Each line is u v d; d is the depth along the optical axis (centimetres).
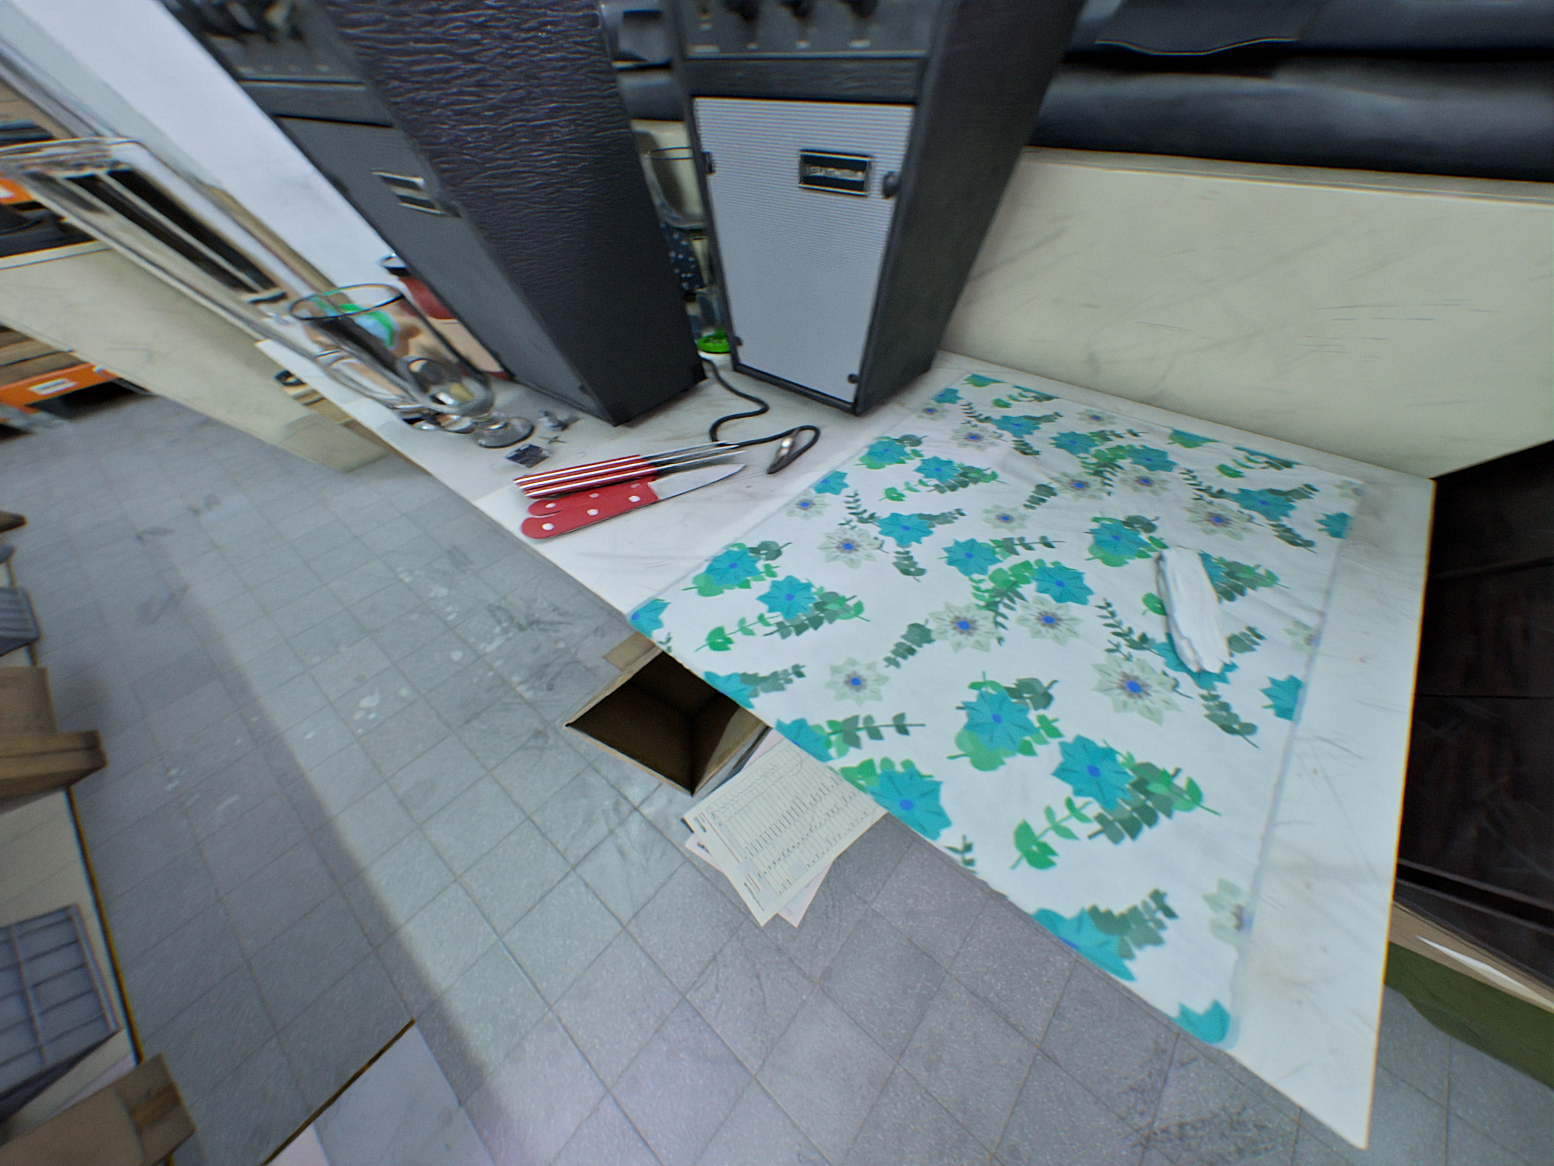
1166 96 25.8
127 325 94.2
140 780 86.5
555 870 75.2
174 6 15.6
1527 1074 49.2
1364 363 27.3
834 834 49.1
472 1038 62.8
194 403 109.8
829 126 18.5
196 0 14.6
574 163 20.4
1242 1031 14.1
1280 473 30.5
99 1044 62.6
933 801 18.1
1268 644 22.4
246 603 113.4
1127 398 37.7
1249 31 21.8
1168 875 16.6
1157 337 32.5
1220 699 20.7
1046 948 67.1
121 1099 57.5
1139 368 35.1
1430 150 22.4
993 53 16.0
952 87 15.8
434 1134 57.4
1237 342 30.0
